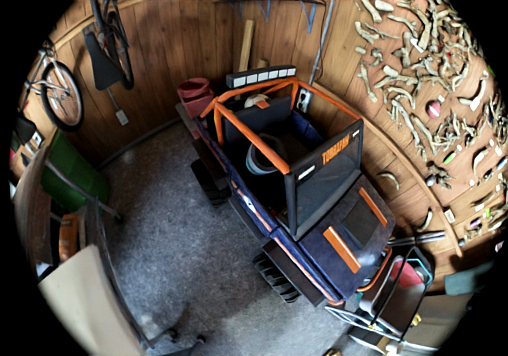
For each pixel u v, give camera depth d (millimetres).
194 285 856
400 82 476
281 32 870
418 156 558
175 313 688
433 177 481
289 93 1208
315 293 545
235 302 825
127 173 1277
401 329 259
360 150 677
